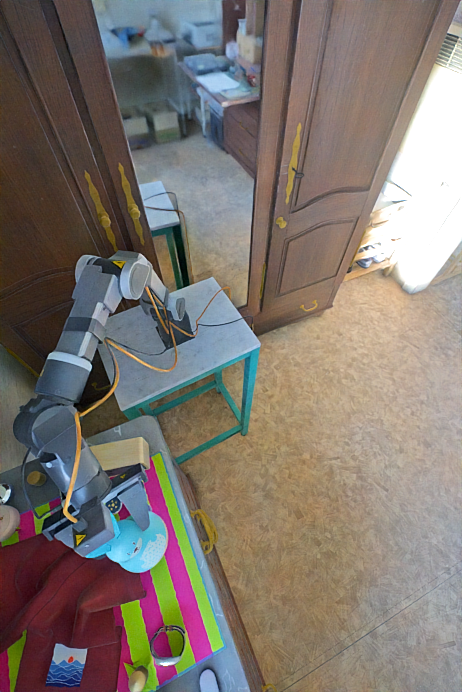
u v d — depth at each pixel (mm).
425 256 1889
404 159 1818
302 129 919
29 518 645
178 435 1607
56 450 380
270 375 1791
